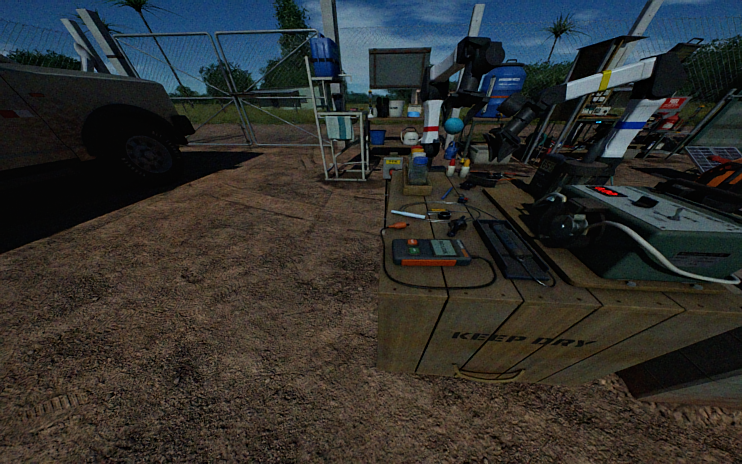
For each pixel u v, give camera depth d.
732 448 0.598
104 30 3.415
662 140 3.484
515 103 0.705
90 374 0.768
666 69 0.571
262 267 1.264
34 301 1.053
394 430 0.634
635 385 0.688
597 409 0.675
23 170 1.550
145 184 2.452
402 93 47.981
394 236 0.557
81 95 1.781
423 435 0.624
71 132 1.751
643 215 0.360
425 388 0.727
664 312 0.367
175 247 1.442
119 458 0.586
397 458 0.584
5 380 0.753
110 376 0.763
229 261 1.313
